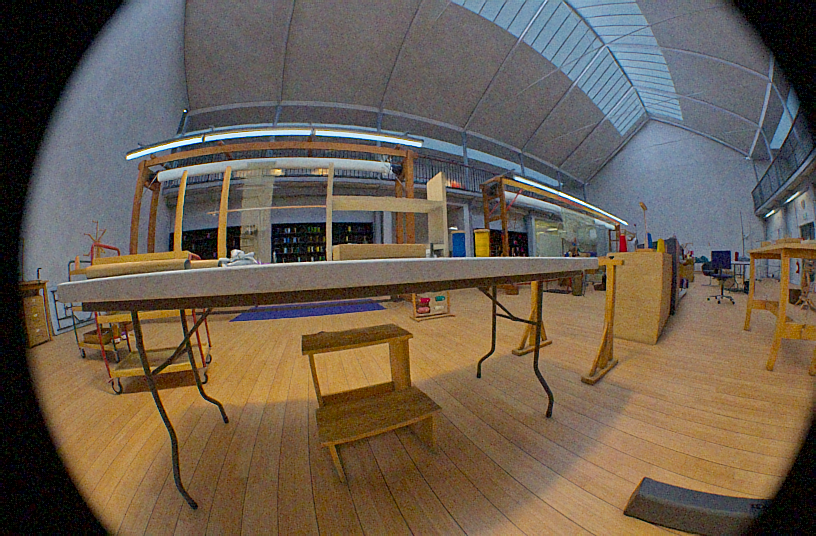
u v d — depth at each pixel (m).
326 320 2.930
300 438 0.734
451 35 4.610
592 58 5.063
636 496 0.241
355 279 0.368
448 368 1.507
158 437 0.358
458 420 0.929
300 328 2.488
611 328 1.117
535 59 5.495
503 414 0.938
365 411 0.687
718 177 4.728
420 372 1.460
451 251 15.824
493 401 1.061
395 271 0.399
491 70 5.974
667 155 7.479
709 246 5.714
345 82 5.436
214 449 0.492
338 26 3.602
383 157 10.520
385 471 0.619
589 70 5.667
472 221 9.015
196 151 1.945
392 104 6.705
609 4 2.016
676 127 6.253
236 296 0.320
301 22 3.057
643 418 0.614
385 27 4.032
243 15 1.952
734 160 3.370
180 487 0.193
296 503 0.404
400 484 0.560
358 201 0.829
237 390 0.987
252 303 0.335
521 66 5.815
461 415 0.967
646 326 1.368
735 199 3.996
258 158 2.869
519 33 4.535
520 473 0.563
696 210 6.570
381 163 3.562
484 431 0.832
